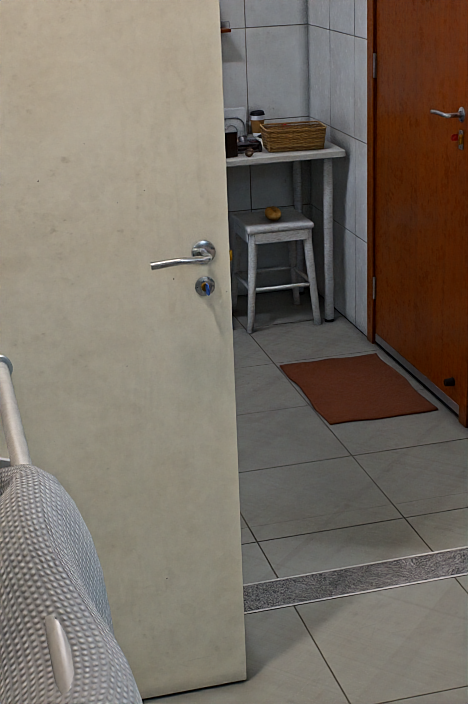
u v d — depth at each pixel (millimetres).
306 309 5392
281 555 3367
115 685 336
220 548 2685
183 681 2776
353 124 4868
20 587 395
